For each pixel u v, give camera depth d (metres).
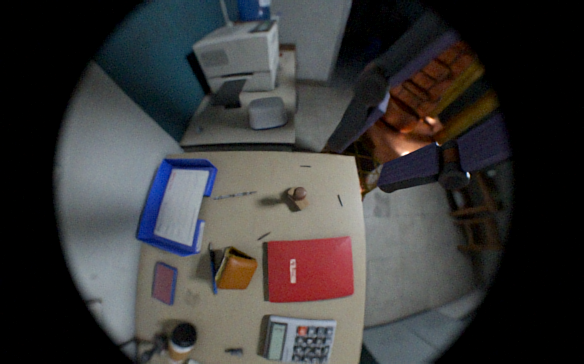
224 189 0.343
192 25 0.329
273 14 0.862
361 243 0.288
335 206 0.323
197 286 0.251
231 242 0.294
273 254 0.275
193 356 0.177
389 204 1.055
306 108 1.493
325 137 1.323
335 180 0.349
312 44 1.149
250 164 0.369
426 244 0.895
